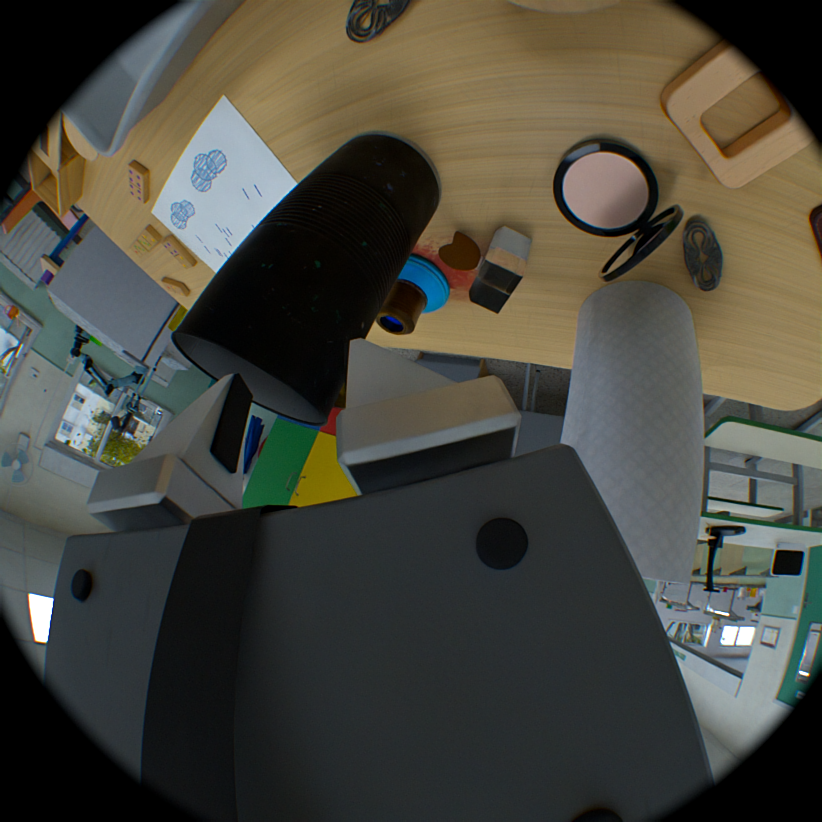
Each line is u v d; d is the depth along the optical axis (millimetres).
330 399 157
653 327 197
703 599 5491
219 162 220
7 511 1149
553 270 253
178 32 52
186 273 454
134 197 260
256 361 117
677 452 159
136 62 88
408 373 65
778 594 1693
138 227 344
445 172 200
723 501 1368
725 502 1362
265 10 81
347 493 1844
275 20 91
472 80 127
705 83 61
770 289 148
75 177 200
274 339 122
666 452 160
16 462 1224
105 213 312
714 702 1768
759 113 58
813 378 176
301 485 1976
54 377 1713
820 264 98
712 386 282
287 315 126
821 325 131
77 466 2022
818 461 627
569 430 225
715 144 87
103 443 2383
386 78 136
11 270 981
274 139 194
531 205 203
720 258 156
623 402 188
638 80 88
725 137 86
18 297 1162
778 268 130
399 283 303
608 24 65
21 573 858
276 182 241
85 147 123
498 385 52
